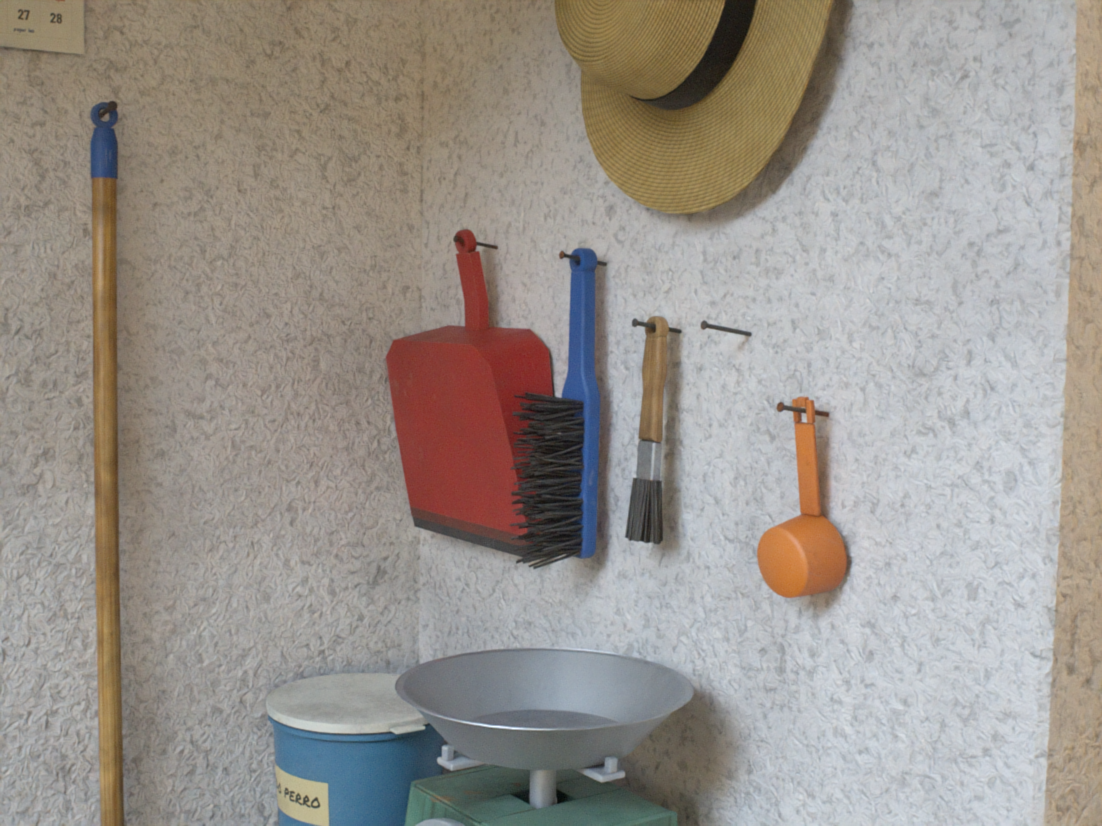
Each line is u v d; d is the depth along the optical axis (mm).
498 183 1470
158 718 1466
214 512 1487
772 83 1085
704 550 1216
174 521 1463
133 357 1426
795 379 1119
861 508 1064
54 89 1363
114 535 1384
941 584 1002
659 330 1208
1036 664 936
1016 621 949
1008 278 946
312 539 1554
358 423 1577
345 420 1567
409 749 1383
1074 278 917
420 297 1611
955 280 984
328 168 1535
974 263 970
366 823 1372
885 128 1032
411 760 1386
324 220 1536
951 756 998
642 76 1107
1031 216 929
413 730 1359
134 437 1432
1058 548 927
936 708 1008
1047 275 921
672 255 1240
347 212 1551
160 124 1426
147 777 1463
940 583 1003
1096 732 968
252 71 1478
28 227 1358
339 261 1550
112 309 1369
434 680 1214
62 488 1394
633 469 1295
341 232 1549
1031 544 937
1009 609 953
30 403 1371
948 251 988
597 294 1333
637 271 1282
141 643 1451
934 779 1011
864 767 1068
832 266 1081
